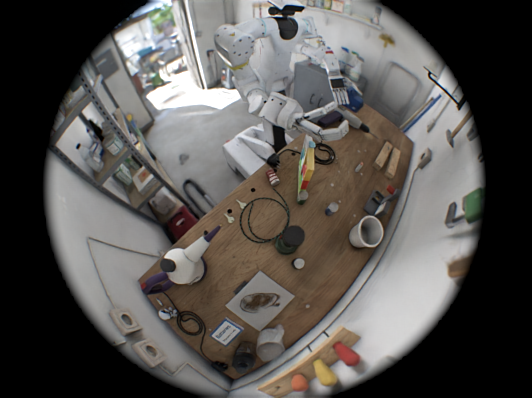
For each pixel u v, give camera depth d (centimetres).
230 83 231.1
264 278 49.8
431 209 31.0
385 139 78.5
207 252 54.3
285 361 29.5
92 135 68.0
